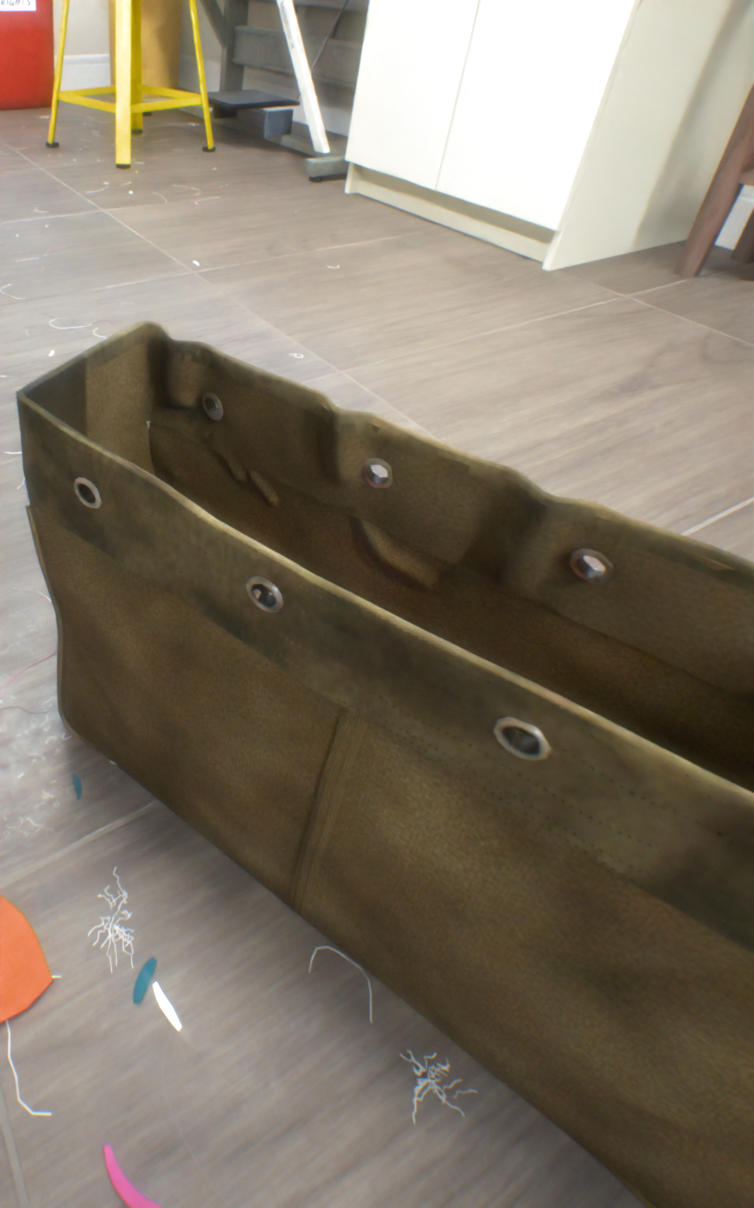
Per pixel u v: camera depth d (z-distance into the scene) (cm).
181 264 135.5
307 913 41.6
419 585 40.4
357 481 39.7
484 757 27.1
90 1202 32.7
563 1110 33.9
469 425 89.5
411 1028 38.3
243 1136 34.7
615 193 133.9
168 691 40.1
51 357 102.4
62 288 124.1
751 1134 27.1
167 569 35.3
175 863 45.1
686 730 33.9
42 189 177.7
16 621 61.4
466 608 39.3
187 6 312.0
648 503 77.0
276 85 269.6
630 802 23.6
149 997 39.2
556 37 122.6
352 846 35.0
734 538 72.5
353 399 94.3
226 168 200.3
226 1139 34.6
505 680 24.7
